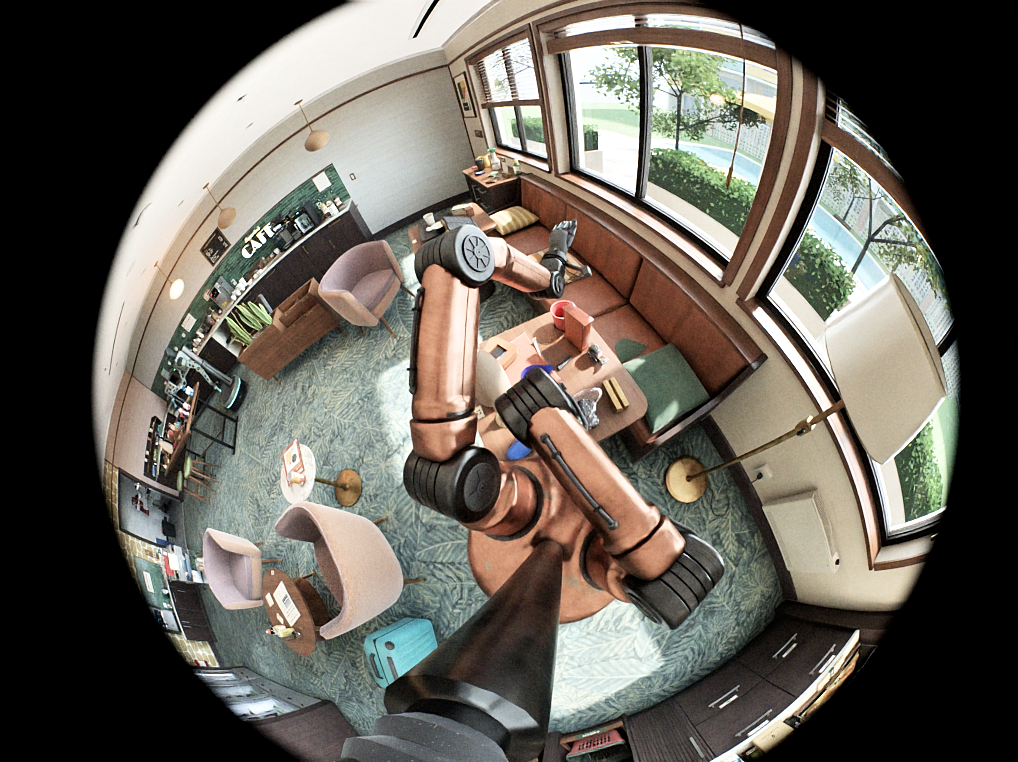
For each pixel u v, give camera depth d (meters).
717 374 1.063
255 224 1.885
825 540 0.555
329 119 1.383
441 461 0.321
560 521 0.450
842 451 0.516
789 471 0.883
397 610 1.284
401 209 3.162
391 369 2.135
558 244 0.614
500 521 0.382
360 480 1.726
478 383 0.861
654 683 0.843
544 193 1.721
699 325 1.062
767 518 1.014
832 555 0.491
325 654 1.040
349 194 2.520
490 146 2.293
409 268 2.784
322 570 1.047
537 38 0.528
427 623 1.159
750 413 1.096
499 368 0.890
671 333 1.271
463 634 0.074
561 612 0.375
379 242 1.897
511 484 0.406
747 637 0.821
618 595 0.314
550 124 1.215
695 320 1.071
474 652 0.059
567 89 0.929
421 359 0.322
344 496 1.663
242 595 0.898
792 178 0.330
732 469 1.365
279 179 1.648
